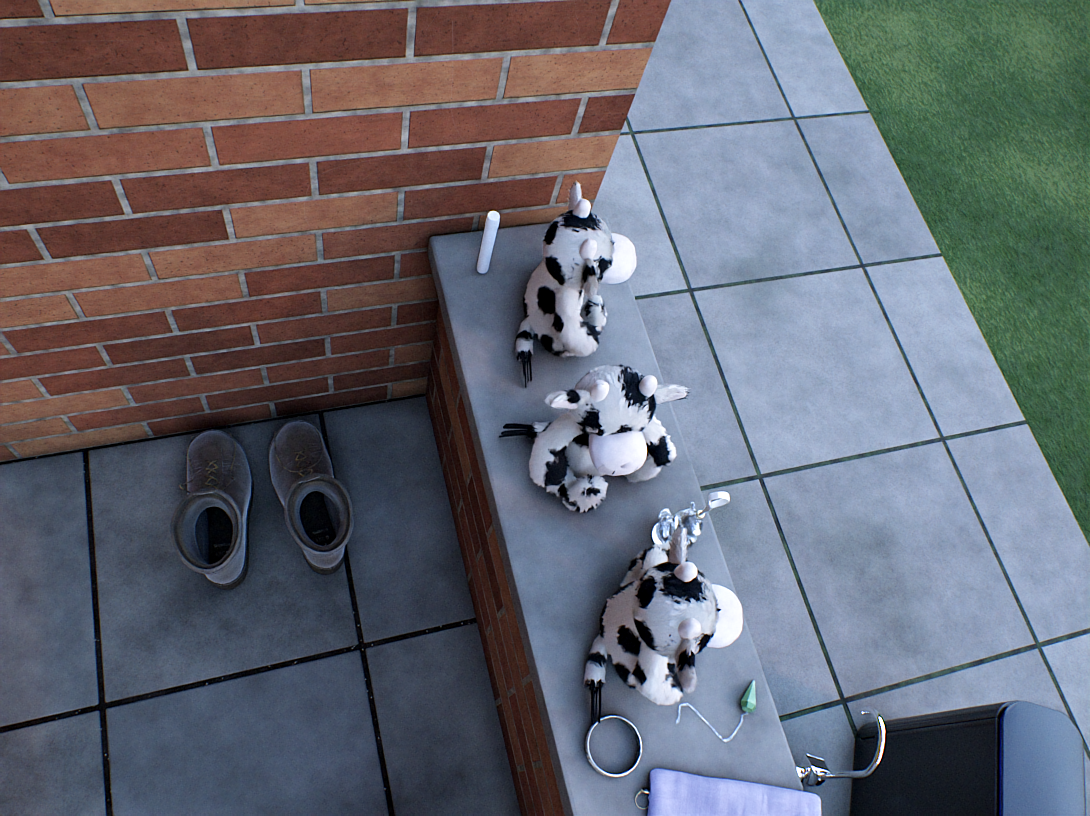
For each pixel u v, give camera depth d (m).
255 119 0.980
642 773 1.008
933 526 1.850
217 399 1.574
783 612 1.714
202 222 1.118
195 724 1.458
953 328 2.082
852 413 1.934
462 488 1.518
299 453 1.583
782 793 1.009
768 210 2.139
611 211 2.056
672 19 2.364
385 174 1.123
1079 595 1.840
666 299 1.978
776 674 1.660
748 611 1.703
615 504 1.141
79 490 1.586
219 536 1.557
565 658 1.047
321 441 1.619
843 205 2.187
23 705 1.428
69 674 1.458
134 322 1.285
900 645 1.727
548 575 1.086
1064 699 1.737
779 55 2.376
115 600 1.518
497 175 1.184
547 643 1.051
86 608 1.505
